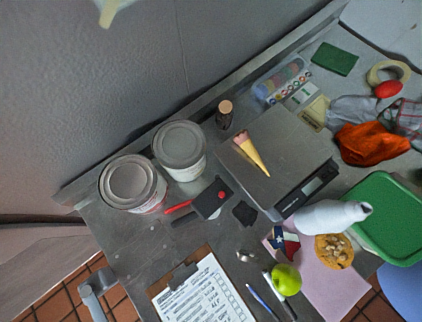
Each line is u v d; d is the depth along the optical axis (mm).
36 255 899
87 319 1426
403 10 852
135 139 738
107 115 564
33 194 631
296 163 719
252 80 860
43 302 1463
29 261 904
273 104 811
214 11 527
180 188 754
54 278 1324
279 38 850
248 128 760
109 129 612
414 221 620
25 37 343
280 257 683
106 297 1454
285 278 601
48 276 1218
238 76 782
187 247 697
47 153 538
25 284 1089
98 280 593
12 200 601
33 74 383
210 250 691
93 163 693
